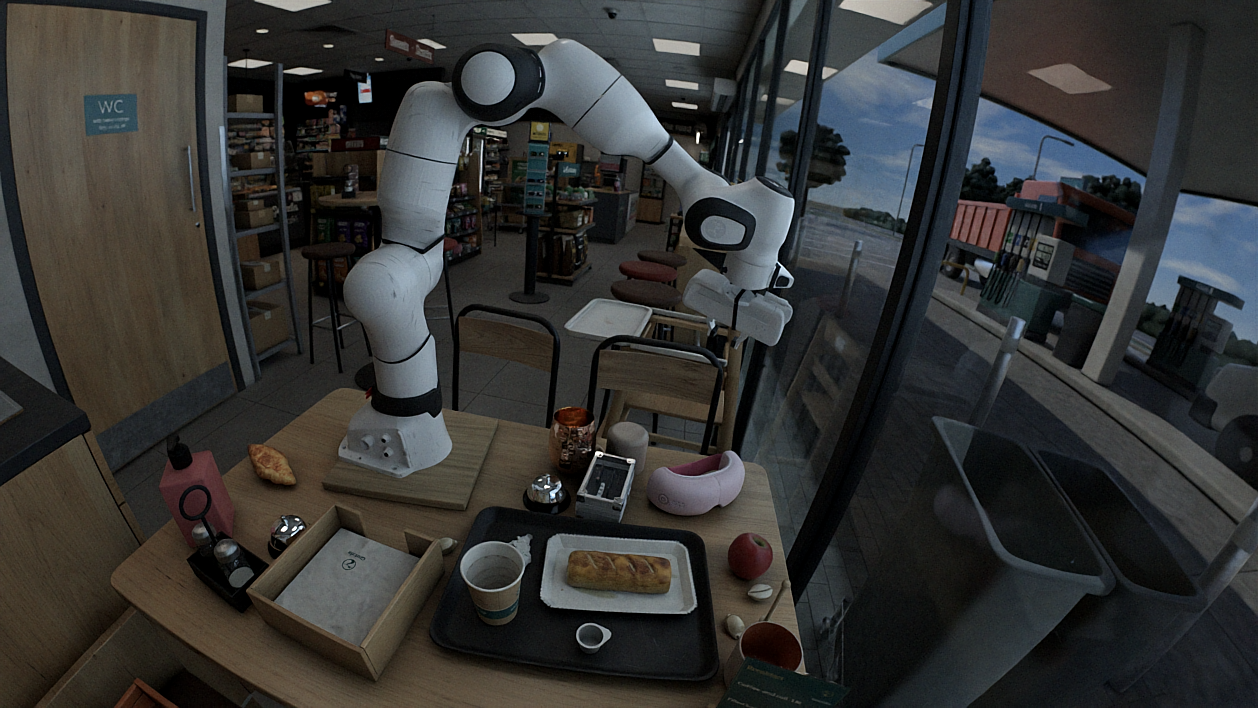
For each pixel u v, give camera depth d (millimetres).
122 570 417
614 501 693
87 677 344
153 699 405
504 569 554
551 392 1363
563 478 818
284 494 652
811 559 932
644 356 1265
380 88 6718
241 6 2687
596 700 452
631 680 480
